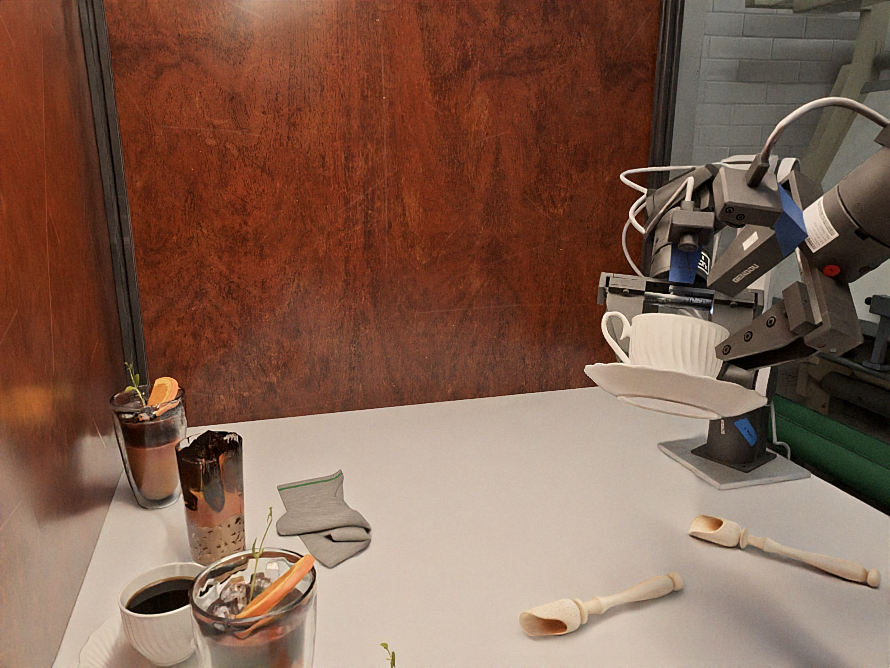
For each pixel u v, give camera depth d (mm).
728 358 509
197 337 1172
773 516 910
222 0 1064
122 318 1105
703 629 695
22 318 630
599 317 1375
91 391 877
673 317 574
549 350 1362
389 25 1137
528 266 1307
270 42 1095
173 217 1117
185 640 625
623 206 1331
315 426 1207
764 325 486
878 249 436
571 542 847
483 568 794
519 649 666
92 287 928
